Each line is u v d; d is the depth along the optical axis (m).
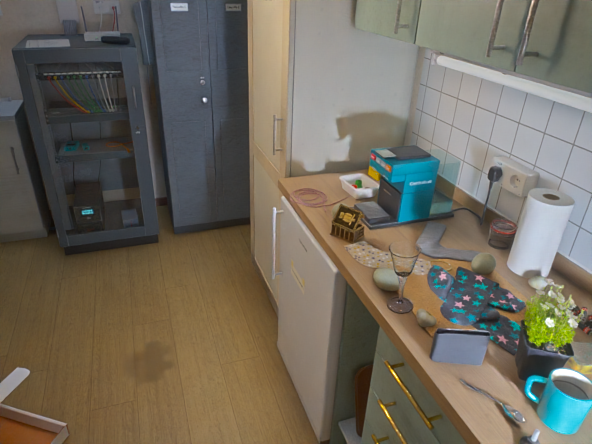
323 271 1.493
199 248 3.052
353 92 1.840
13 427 1.841
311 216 1.585
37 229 3.022
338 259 1.365
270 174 2.128
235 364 2.176
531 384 0.891
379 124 1.948
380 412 1.317
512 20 0.992
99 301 2.550
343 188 1.777
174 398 1.996
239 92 2.844
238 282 2.737
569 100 1.009
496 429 0.866
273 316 2.481
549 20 0.907
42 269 2.797
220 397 2.008
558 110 1.271
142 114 2.640
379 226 1.518
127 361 2.173
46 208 3.218
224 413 1.937
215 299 2.593
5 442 1.783
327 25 1.682
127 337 2.312
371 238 1.467
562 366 0.923
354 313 1.476
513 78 1.154
